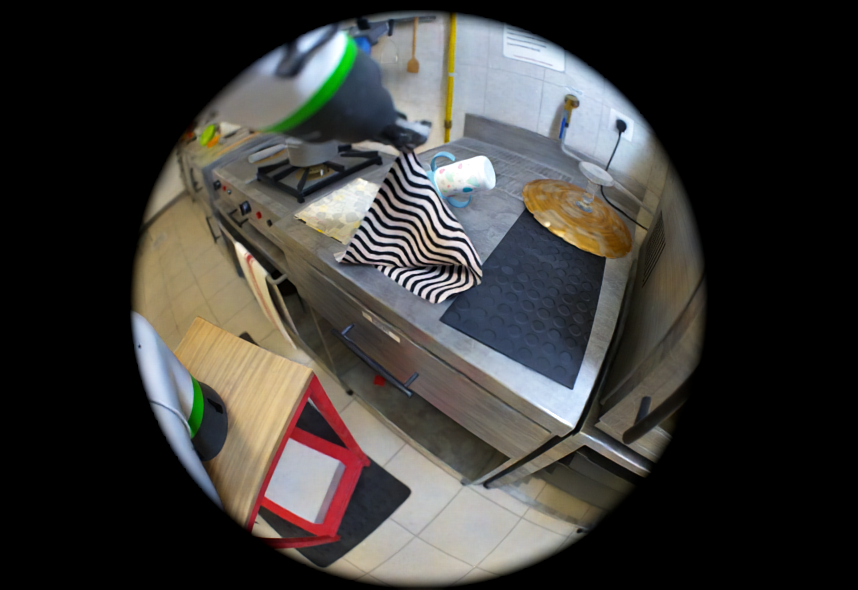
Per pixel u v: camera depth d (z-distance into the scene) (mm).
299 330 1260
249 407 404
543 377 363
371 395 1078
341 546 787
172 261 1879
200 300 1599
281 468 793
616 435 347
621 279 495
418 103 1000
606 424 348
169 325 1441
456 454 933
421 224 420
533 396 345
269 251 829
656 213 555
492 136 888
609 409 332
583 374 363
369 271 485
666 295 304
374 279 473
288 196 743
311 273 578
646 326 350
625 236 571
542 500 933
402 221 435
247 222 944
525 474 663
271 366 459
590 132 666
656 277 395
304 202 716
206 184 1016
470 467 899
